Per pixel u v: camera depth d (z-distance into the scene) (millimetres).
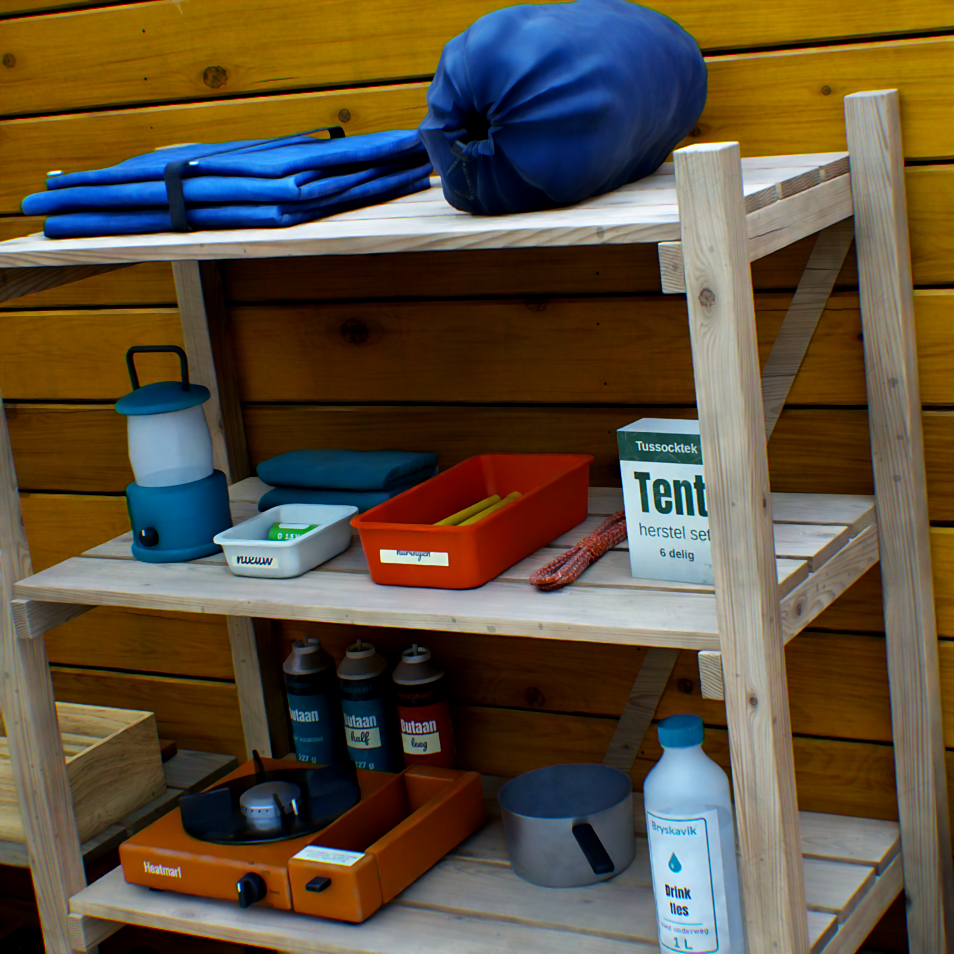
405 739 2473
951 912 2244
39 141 2656
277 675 2667
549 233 1785
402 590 2041
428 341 2427
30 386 2776
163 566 2236
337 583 2092
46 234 2172
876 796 2279
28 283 2225
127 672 2833
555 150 1851
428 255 2397
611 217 1793
